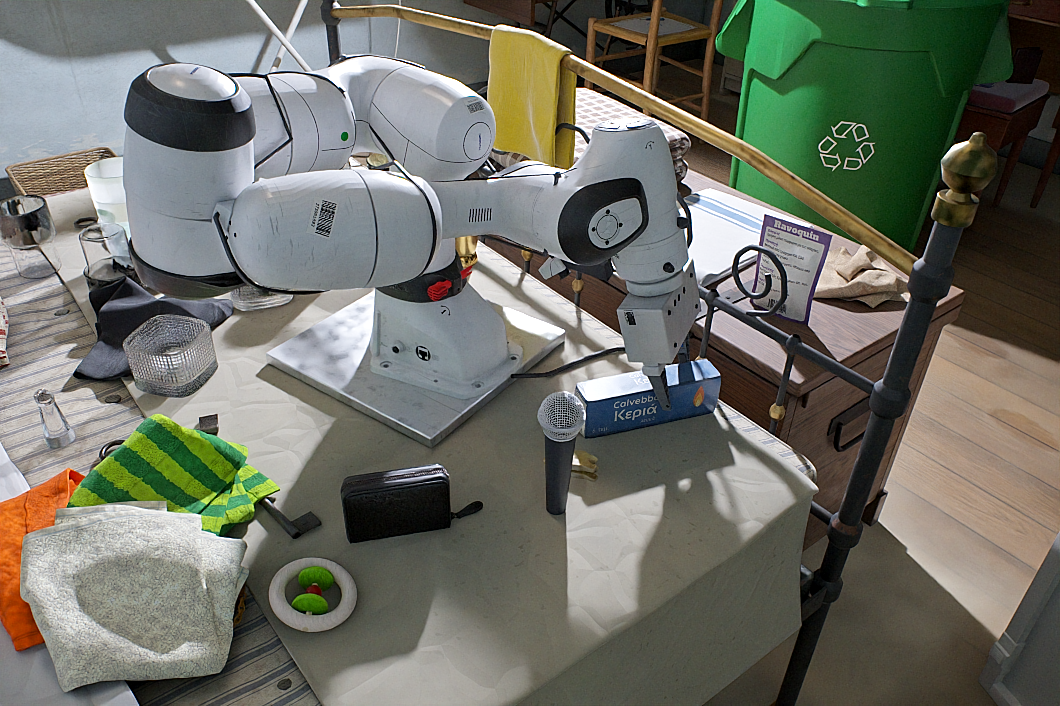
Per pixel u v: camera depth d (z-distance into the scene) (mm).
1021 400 2117
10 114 2716
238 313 1287
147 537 811
